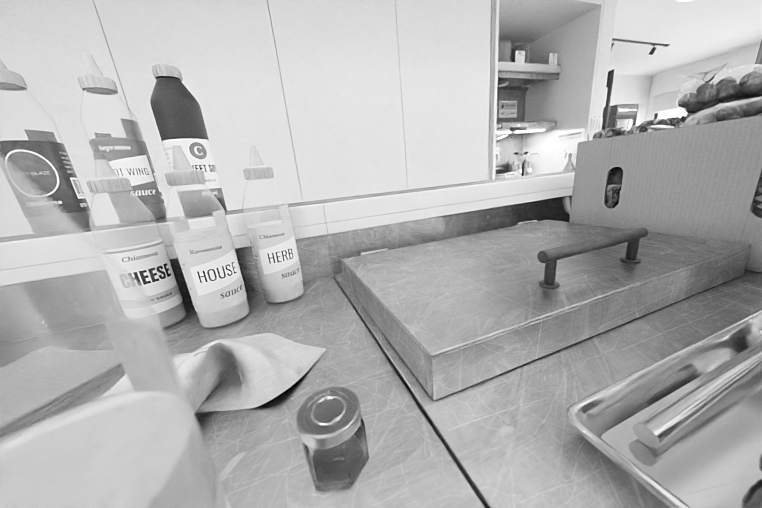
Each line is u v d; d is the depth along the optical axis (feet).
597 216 2.087
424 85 4.987
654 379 0.772
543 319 0.916
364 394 0.878
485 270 1.356
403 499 0.585
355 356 1.069
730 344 0.899
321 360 1.065
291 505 0.593
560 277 1.194
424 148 5.280
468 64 5.192
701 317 1.104
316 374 0.990
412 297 1.139
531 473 0.610
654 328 1.065
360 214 1.929
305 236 1.829
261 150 4.306
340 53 4.377
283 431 0.774
